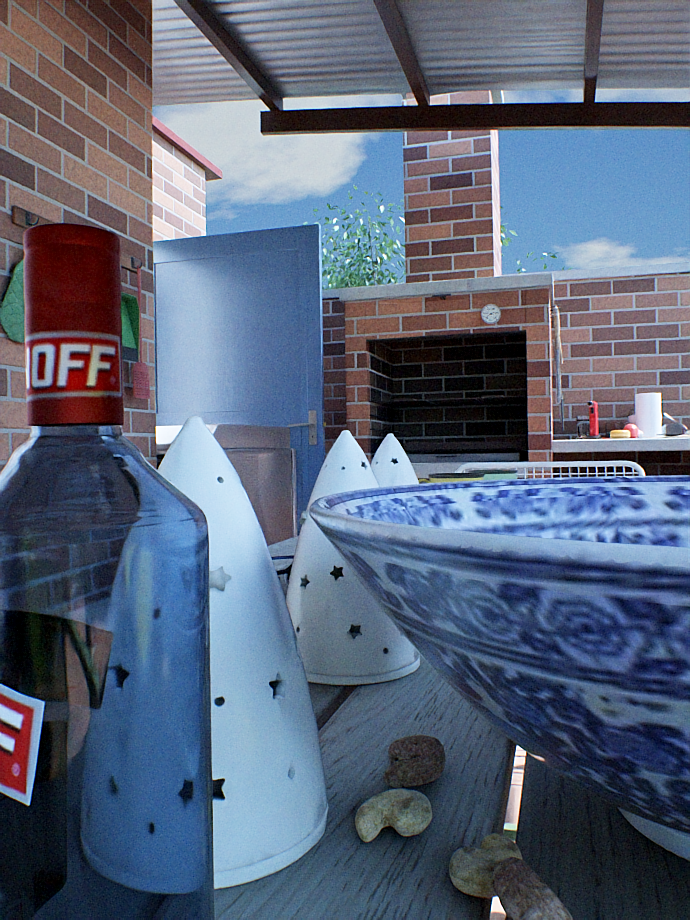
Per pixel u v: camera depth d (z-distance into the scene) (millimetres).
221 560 210
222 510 216
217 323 3693
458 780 258
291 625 229
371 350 3677
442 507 327
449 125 3286
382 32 2860
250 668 206
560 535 347
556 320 3347
